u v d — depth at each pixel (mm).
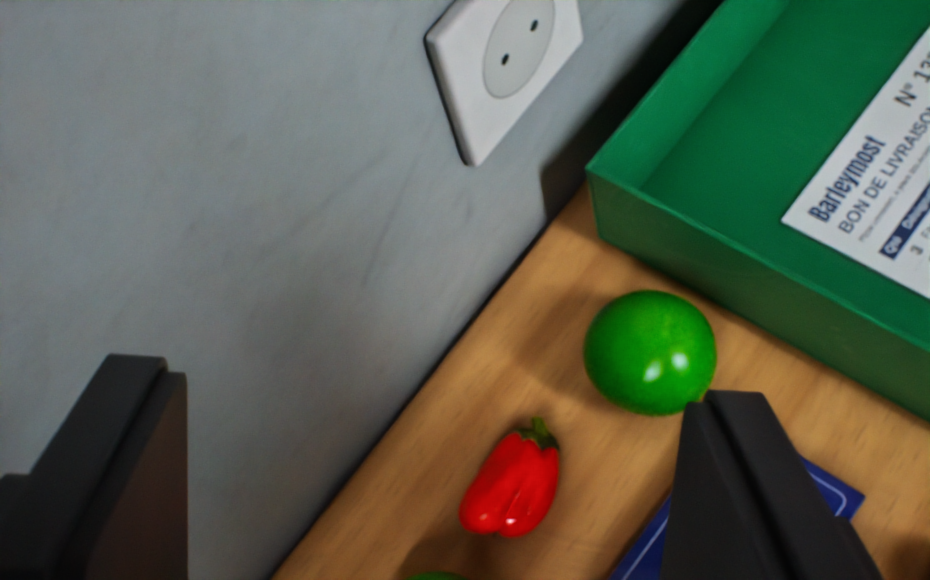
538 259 634
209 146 409
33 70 336
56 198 365
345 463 592
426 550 566
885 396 563
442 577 512
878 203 610
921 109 633
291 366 512
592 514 561
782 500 100
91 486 94
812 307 542
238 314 465
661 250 597
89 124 362
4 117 336
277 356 500
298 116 440
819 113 645
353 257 512
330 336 527
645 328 543
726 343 592
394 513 578
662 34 660
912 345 511
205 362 462
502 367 606
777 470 105
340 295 518
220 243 437
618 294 615
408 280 559
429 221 550
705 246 563
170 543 116
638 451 573
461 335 630
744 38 655
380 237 522
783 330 578
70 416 104
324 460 573
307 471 565
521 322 617
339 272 509
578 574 549
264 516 552
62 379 403
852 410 565
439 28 478
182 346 446
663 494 560
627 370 542
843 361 563
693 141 650
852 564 92
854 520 540
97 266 392
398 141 500
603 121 650
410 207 531
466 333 620
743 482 105
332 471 585
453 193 556
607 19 600
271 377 504
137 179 388
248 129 421
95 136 366
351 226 500
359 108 467
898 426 557
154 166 392
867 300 587
